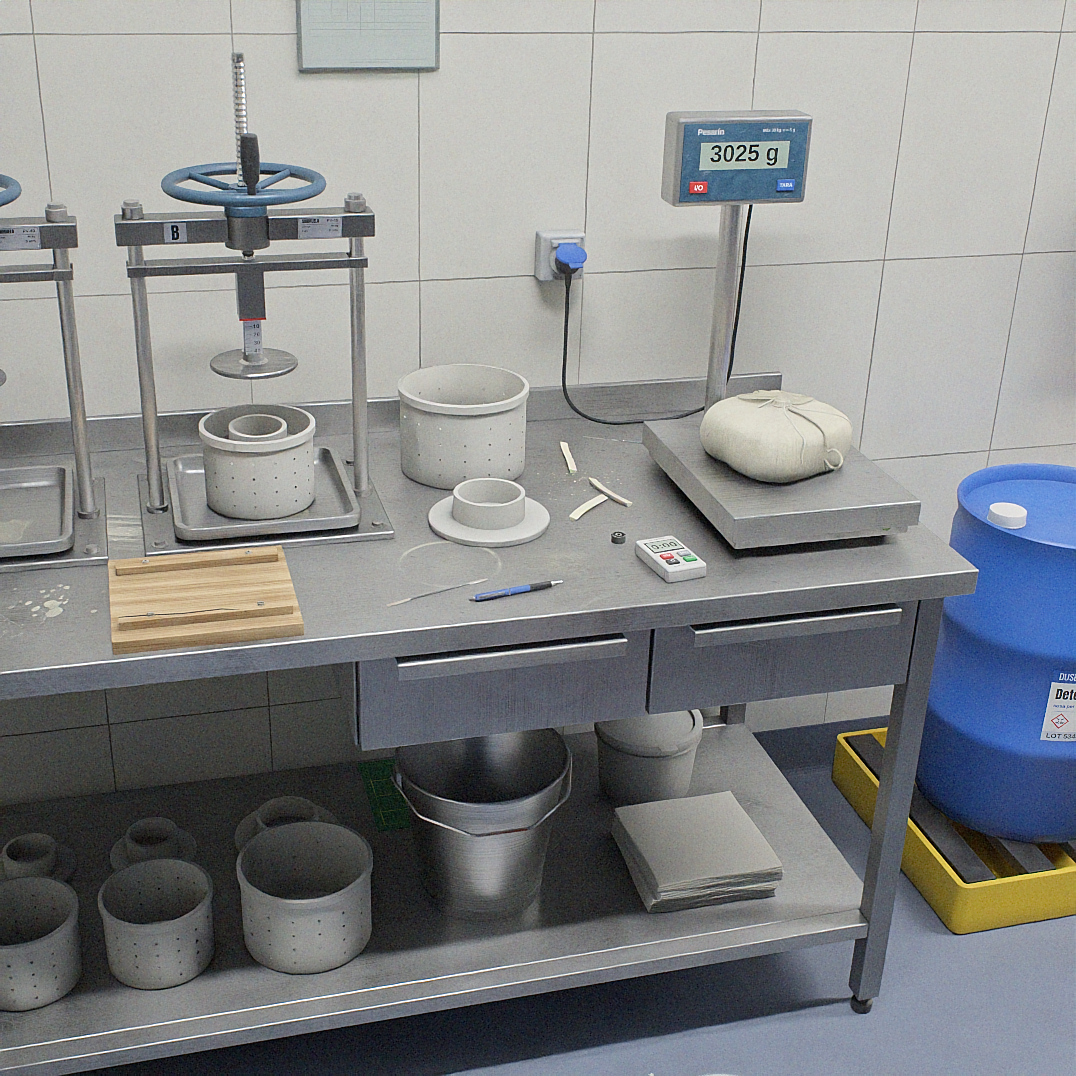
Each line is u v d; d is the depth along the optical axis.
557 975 2.347
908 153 2.686
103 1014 2.241
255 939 2.334
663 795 2.748
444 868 2.414
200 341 2.486
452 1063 2.442
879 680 2.265
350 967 2.349
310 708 2.839
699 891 2.484
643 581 2.123
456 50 2.399
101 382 2.471
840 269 2.748
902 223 2.742
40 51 2.237
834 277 2.752
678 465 2.359
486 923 2.453
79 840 2.621
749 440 2.259
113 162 2.331
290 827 2.445
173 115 2.326
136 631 1.913
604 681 2.130
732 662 2.177
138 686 2.723
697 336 2.727
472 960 2.372
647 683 2.169
